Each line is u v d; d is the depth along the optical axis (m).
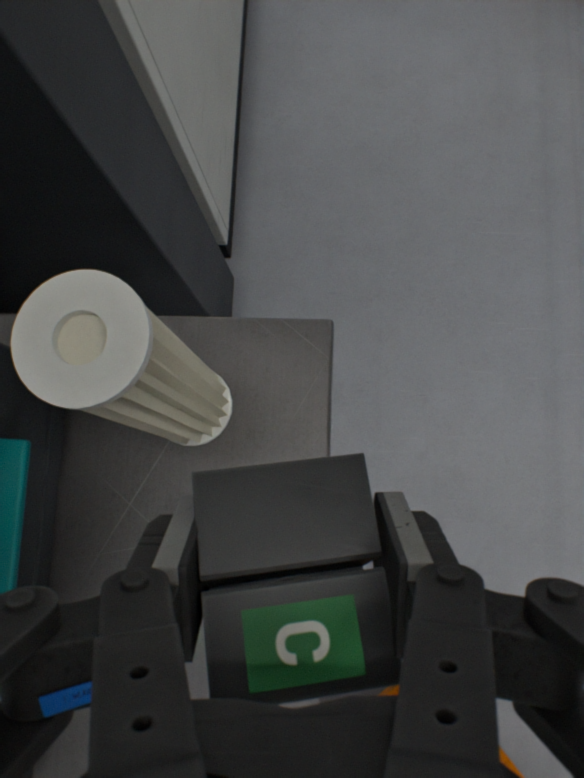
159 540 0.133
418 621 0.089
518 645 0.101
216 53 1.123
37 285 0.991
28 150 0.587
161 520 0.142
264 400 0.410
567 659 0.099
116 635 0.086
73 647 0.100
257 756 0.072
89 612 0.107
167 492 0.404
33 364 0.232
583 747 0.095
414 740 0.067
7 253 0.856
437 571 0.108
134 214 0.723
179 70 0.886
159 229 0.818
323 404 0.408
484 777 0.060
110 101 0.635
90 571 0.399
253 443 0.406
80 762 0.380
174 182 0.881
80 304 0.235
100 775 0.062
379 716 0.079
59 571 0.400
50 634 0.100
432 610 0.099
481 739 0.067
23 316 0.235
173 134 0.886
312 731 0.076
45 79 0.497
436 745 0.067
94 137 0.599
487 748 0.066
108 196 0.677
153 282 0.958
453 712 0.071
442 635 0.085
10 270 0.924
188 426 0.363
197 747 0.066
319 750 0.073
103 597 0.103
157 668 0.079
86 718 0.384
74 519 0.405
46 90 0.500
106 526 0.403
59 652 0.099
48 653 0.098
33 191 0.670
